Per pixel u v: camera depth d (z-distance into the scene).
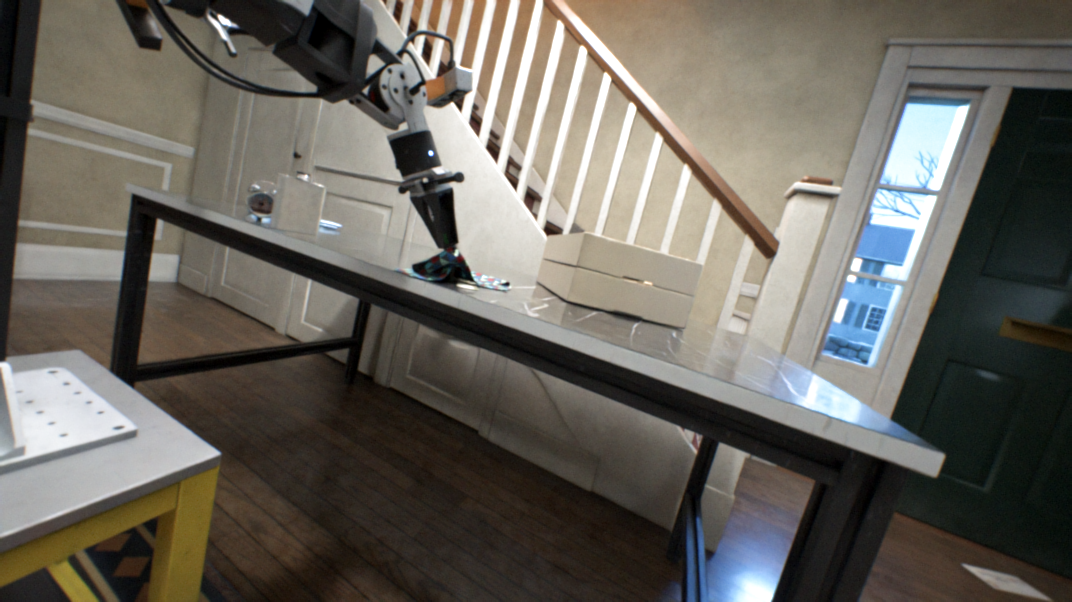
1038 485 1.524
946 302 1.636
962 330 1.615
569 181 2.355
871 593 1.121
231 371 1.467
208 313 2.018
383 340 1.679
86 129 1.909
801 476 1.845
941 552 1.464
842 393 0.422
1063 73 1.486
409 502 1.016
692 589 0.691
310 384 1.526
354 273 0.540
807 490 1.719
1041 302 1.517
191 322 1.840
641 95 1.221
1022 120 1.538
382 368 1.682
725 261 1.992
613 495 1.252
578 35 1.317
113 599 0.614
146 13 0.521
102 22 1.857
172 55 2.127
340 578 0.757
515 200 1.406
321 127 1.865
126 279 0.882
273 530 0.825
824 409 0.311
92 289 1.935
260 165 2.082
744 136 1.955
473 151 1.484
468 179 1.493
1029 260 1.533
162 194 0.786
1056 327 1.496
